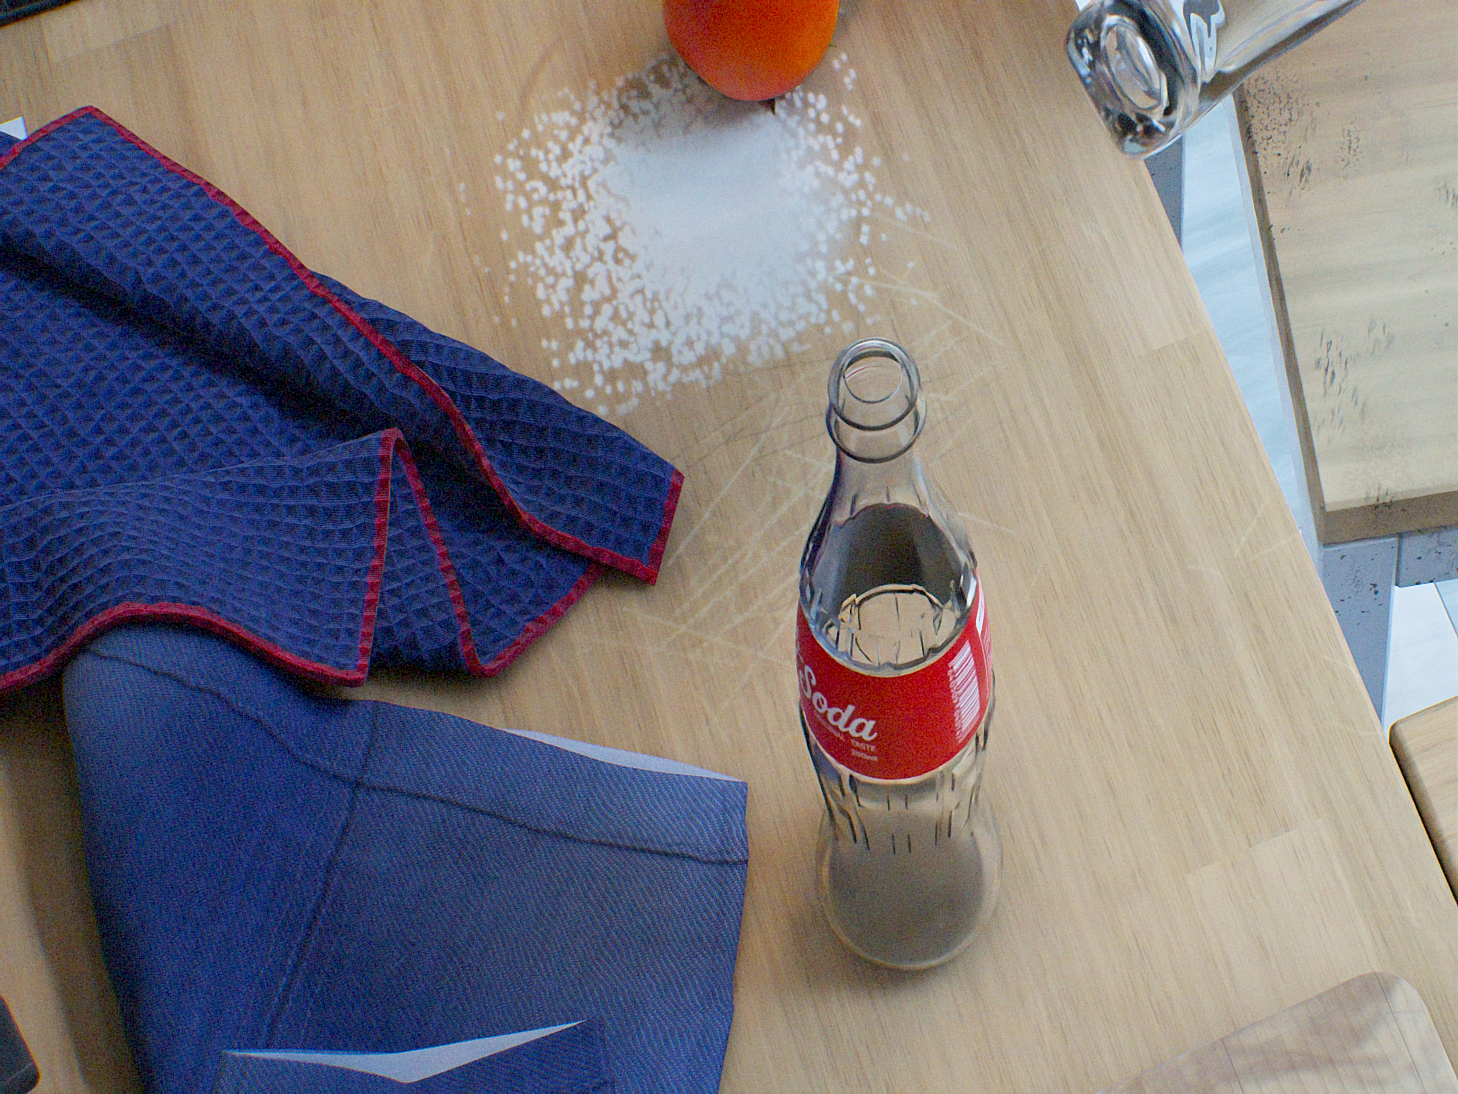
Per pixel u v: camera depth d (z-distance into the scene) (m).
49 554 1.058
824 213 1.149
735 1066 0.995
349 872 1.022
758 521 1.088
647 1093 0.986
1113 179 1.153
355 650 1.050
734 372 1.117
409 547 1.077
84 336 1.126
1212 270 2.344
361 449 1.085
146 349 1.123
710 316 1.128
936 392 1.112
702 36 1.145
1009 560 1.079
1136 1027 0.998
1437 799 1.034
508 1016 0.997
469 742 1.040
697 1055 0.992
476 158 1.164
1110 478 1.094
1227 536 1.082
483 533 1.084
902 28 1.188
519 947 1.008
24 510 1.070
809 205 1.150
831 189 1.154
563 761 1.040
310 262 1.143
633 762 1.043
